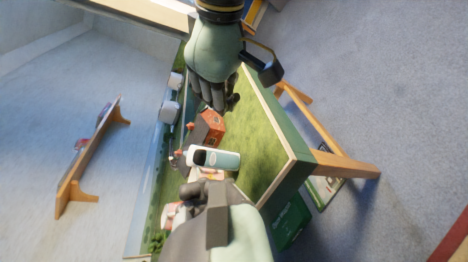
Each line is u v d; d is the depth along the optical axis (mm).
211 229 84
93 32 1981
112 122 1279
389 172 673
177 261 84
